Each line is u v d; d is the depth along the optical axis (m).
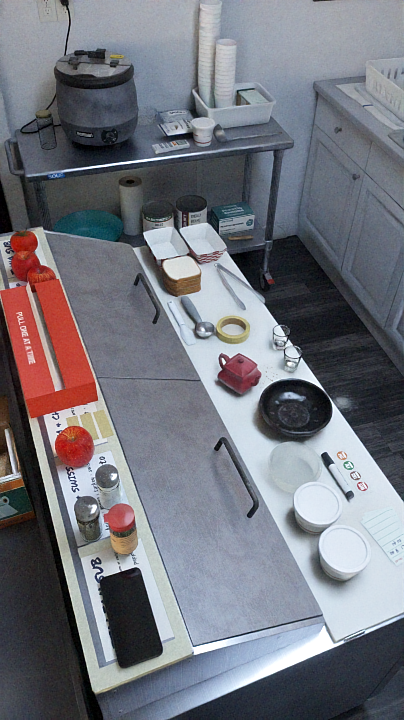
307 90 2.962
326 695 1.413
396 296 2.669
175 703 1.036
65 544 1.052
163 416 1.342
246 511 1.219
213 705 1.069
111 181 2.979
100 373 1.371
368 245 2.807
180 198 2.966
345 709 1.671
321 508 1.228
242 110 2.625
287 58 2.815
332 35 2.804
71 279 1.623
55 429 1.231
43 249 1.675
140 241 2.997
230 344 1.654
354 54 2.905
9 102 2.570
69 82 2.271
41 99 2.602
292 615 1.069
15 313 1.388
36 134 2.587
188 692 1.048
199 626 0.981
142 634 0.938
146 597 0.980
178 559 1.065
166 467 1.226
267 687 1.128
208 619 0.997
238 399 1.513
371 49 2.914
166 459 1.243
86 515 0.988
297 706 1.374
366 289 2.917
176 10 2.519
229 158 3.094
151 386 1.407
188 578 1.043
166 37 2.582
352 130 2.735
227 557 1.111
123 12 2.462
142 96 2.729
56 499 1.115
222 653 0.990
